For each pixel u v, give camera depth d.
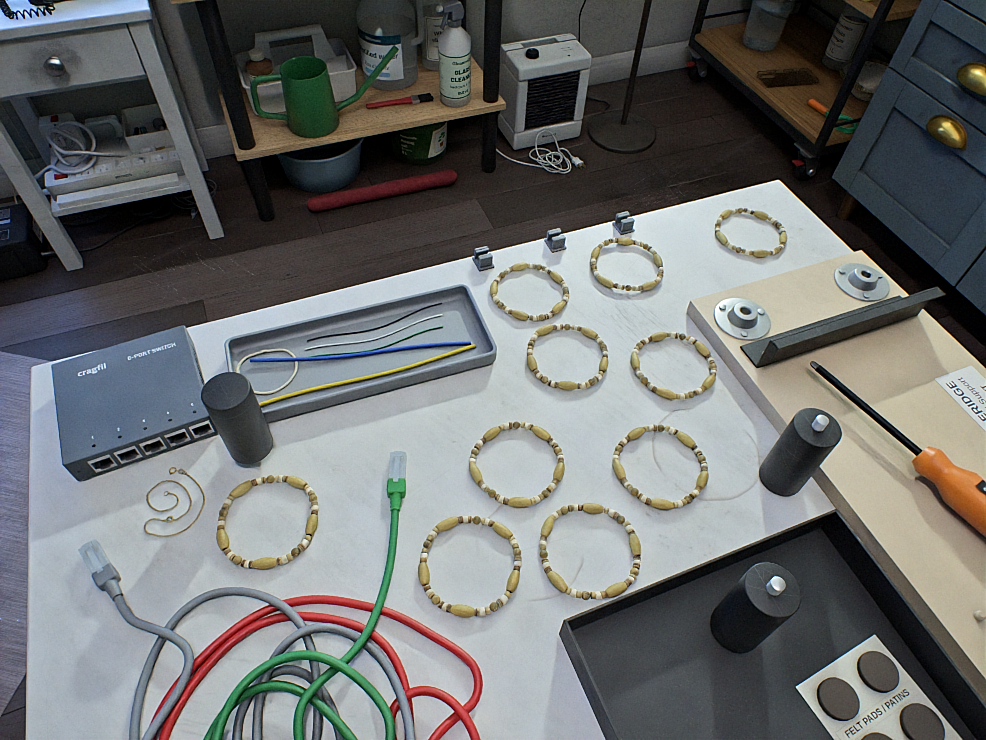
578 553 0.471
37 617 0.434
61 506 0.481
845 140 1.781
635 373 0.570
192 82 1.719
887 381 0.553
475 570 0.461
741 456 0.523
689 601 0.451
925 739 0.400
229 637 0.426
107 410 0.500
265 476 0.500
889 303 0.559
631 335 0.595
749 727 0.406
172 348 0.538
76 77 1.298
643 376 0.563
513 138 1.903
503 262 0.647
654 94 2.147
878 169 1.598
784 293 0.611
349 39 1.787
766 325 0.584
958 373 0.560
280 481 0.494
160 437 0.494
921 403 0.540
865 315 0.550
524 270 0.642
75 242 1.653
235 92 1.448
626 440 0.523
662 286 0.634
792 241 0.679
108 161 1.529
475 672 0.415
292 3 1.669
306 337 0.578
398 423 0.532
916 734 0.401
